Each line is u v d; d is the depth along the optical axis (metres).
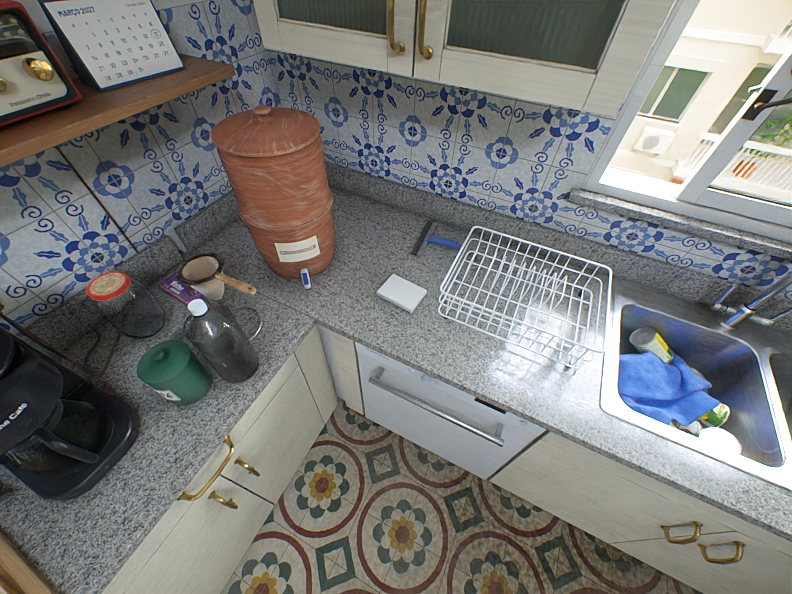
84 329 0.893
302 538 1.339
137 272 0.968
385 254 1.134
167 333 0.906
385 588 1.248
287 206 0.818
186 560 0.871
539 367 0.870
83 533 0.619
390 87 1.015
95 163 0.801
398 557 1.308
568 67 0.539
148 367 0.690
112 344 0.879
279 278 1.049
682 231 0.926
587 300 1.025
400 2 0.577
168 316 0.943
